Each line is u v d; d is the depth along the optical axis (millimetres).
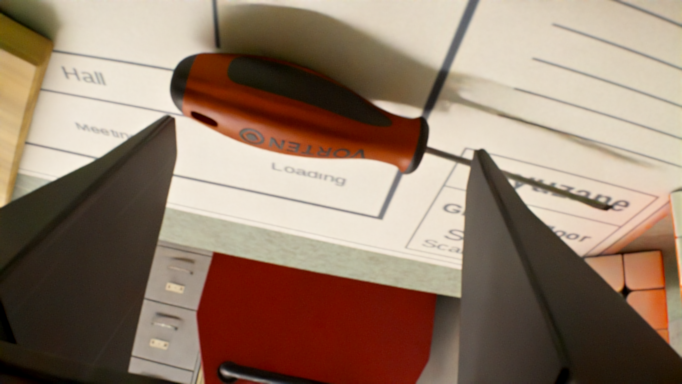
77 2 144
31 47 150
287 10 137
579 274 81
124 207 106
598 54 128
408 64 147
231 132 147
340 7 133
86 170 99
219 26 146
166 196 128
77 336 92
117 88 180
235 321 929
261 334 922
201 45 154
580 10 117
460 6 125
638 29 117
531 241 89
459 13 127
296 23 140
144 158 112
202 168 222
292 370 896
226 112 141
